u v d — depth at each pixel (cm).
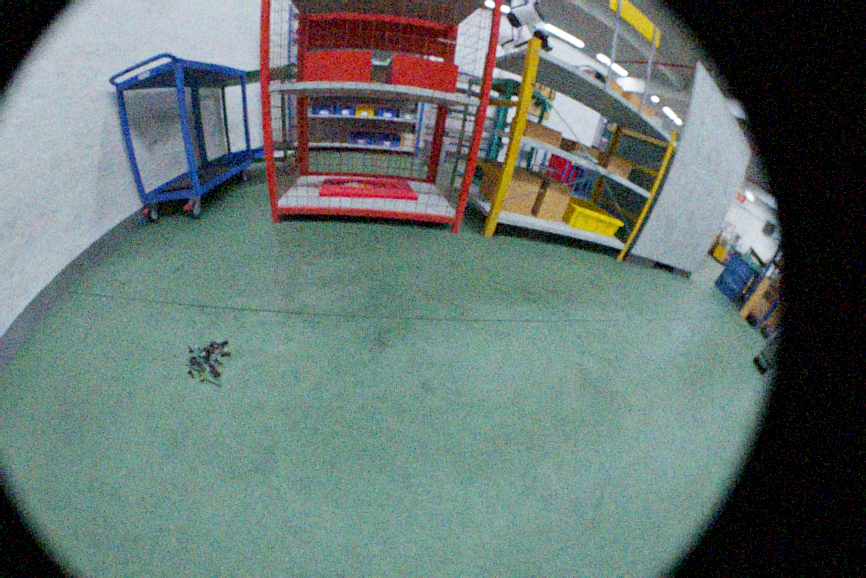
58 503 14.8
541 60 60.9
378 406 48.6
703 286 121.8
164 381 45.9
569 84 73.9
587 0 130.9
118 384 41.8
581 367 56.1
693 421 33.3
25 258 39.5
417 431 44.6
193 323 60.7
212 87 137.6
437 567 24.4
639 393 46.7
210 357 51.1
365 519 31.3
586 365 56.6
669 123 366.2
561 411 46.3
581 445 38.8
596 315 74.5
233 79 123.1
